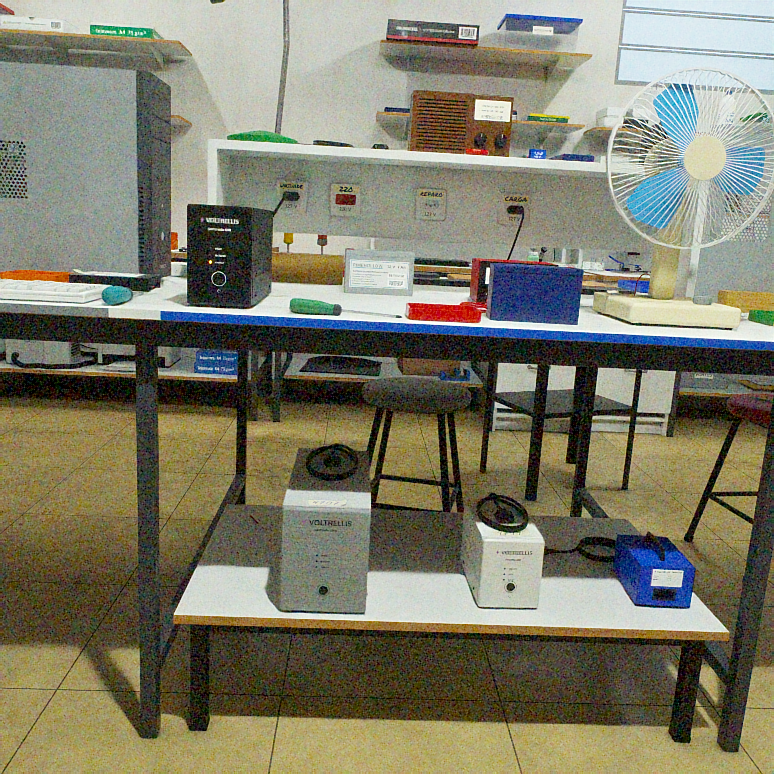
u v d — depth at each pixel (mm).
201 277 1223
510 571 1386
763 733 1502
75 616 1789
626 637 1364
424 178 1700
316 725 1450
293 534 1316
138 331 1233
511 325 1227
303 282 1835
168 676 1577
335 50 3907
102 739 1378
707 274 1739
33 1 3806
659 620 1397
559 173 1661
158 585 1347
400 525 1774
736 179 1348
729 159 1283
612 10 3916
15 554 2090
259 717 1464
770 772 1391
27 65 1443
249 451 3136
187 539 2250
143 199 1502
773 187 1335
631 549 1499
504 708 1534
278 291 1588
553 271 1264
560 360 1273
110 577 1990
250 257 1220
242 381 2342
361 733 1434
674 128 1316
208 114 3948
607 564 1625
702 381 3985
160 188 1573
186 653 1664
